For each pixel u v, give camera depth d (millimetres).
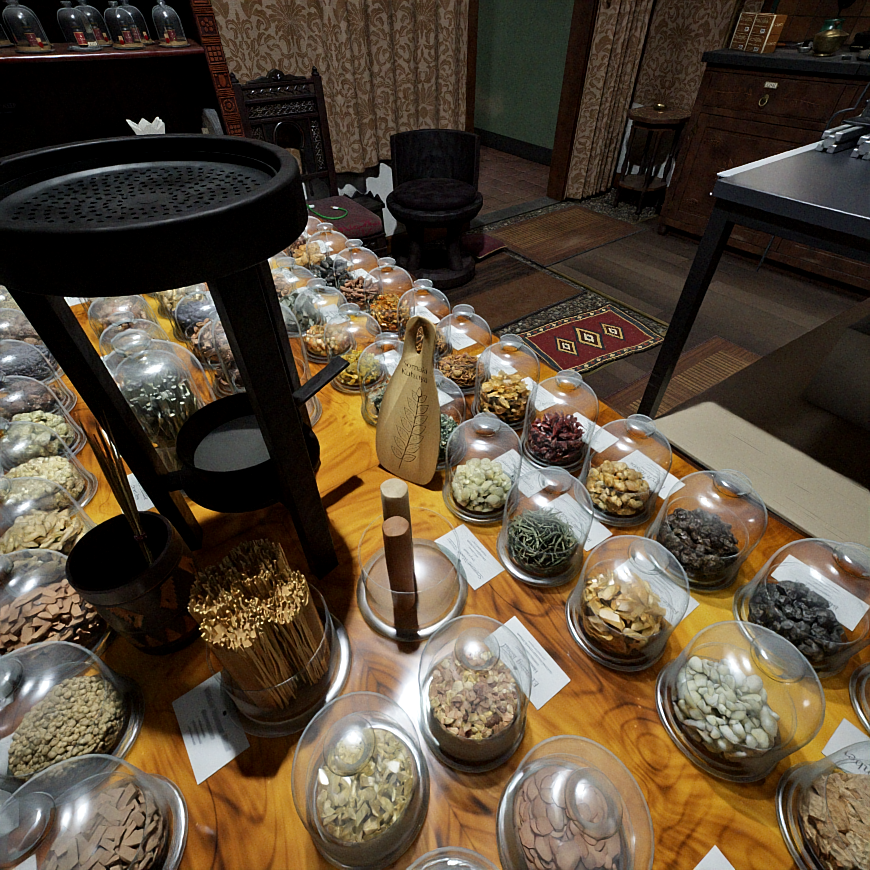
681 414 1530
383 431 610
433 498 604
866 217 888
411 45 2379
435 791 390
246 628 347
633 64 3166
